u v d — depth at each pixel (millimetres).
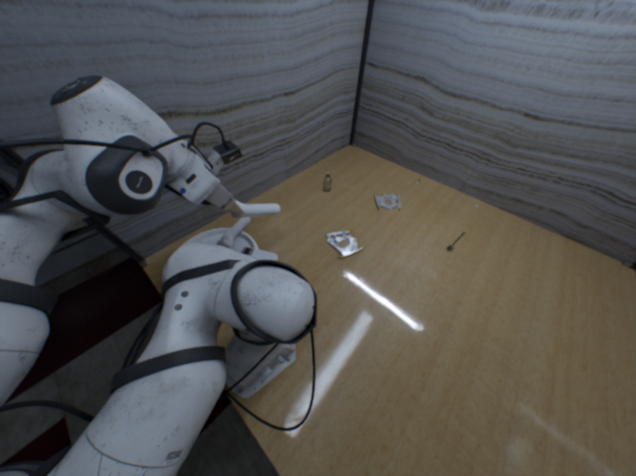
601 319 664
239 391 514
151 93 526
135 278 1631
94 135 251
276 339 278
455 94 859
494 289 718
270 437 464
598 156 702
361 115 1191
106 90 253
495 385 541
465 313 661
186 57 538
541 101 717
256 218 896
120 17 430
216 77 610
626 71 583
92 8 400
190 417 223
